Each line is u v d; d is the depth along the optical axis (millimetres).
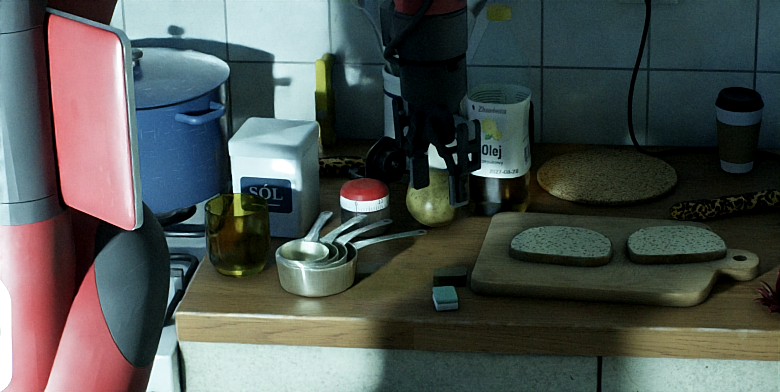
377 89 2725
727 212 2450
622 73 2672
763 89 2655
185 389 2283
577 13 2648
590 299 2224
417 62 2101
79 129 1498
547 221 2406
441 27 2068
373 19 2565
